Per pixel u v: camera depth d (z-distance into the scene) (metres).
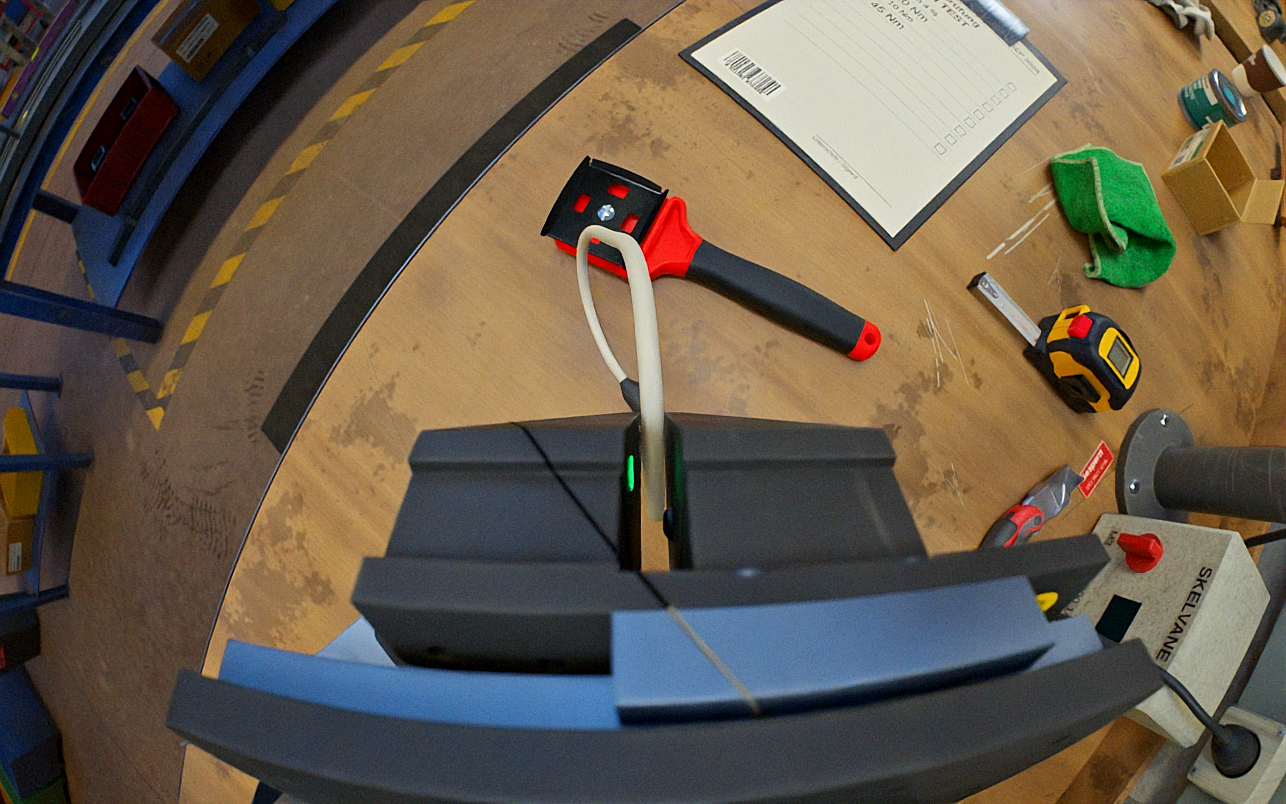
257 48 0.749
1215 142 0.412
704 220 0.345
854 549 0.054
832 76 0.358
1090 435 0.404
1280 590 0.346
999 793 0.394
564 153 0.326
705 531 0.053
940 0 0.378
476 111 1.108
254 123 0.954
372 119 1.048
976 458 0.382
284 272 1.012
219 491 0.972
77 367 0.783
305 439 0.293
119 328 0.713
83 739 0.668
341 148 1.033
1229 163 0.414
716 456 0.058
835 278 0.361
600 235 0.218
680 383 0.343
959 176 0.378
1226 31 0.537
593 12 1.157
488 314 0.319
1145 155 0.429
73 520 0.774
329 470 0.297
